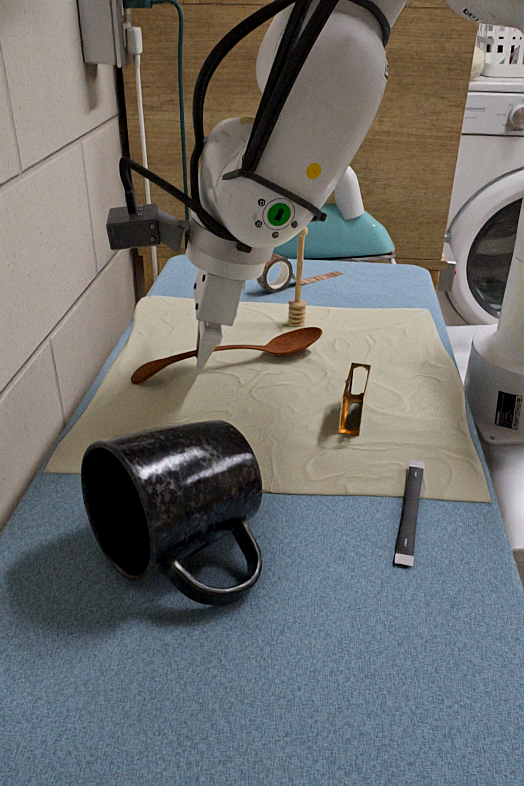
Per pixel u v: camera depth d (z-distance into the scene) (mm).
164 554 390
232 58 1014
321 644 389
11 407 768
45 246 833
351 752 334
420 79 1003
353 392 624
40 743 337
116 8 875
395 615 407
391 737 341
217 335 594
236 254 553
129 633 394
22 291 777
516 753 335
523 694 363
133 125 1081
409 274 878
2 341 735
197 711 352
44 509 485
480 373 686
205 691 362
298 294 727
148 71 1036
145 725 345
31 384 818
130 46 916
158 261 1201
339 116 461
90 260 997
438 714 352
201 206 535
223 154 511
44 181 817
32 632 394
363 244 954
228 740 339
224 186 496
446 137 1042
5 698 357
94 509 448
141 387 629
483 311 2084
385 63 464
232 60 1016
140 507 464
